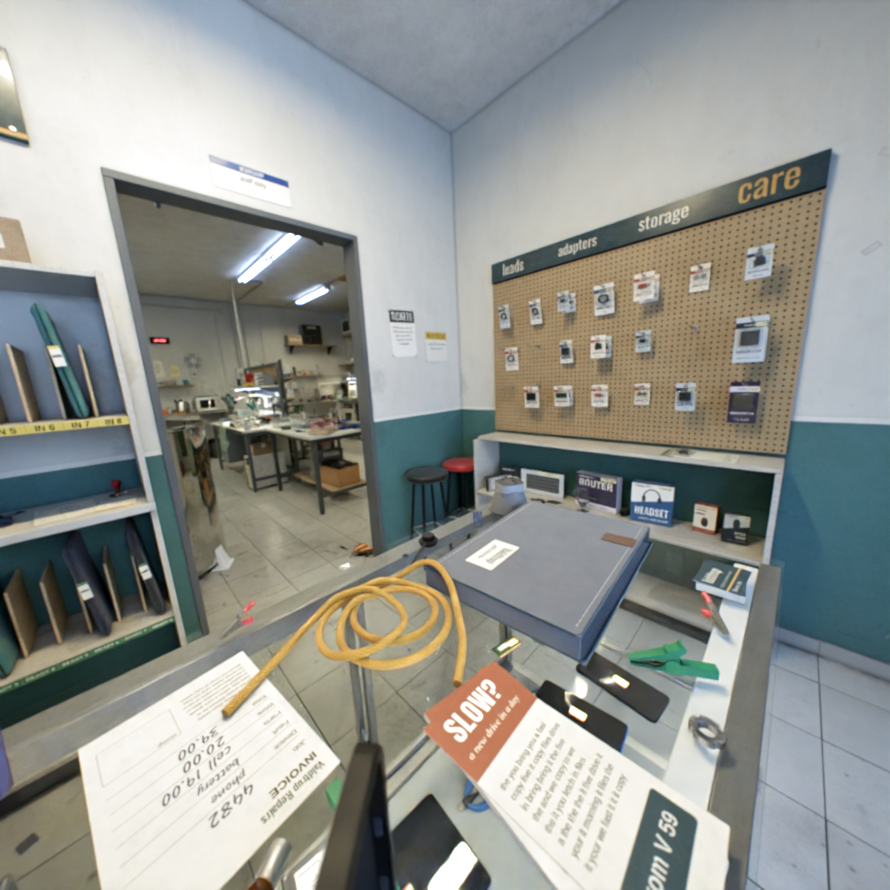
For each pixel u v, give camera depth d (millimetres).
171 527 1519
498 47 1773
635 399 1806
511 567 528
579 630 393
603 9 1614
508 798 263
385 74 1892
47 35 1143
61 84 1174
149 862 243
